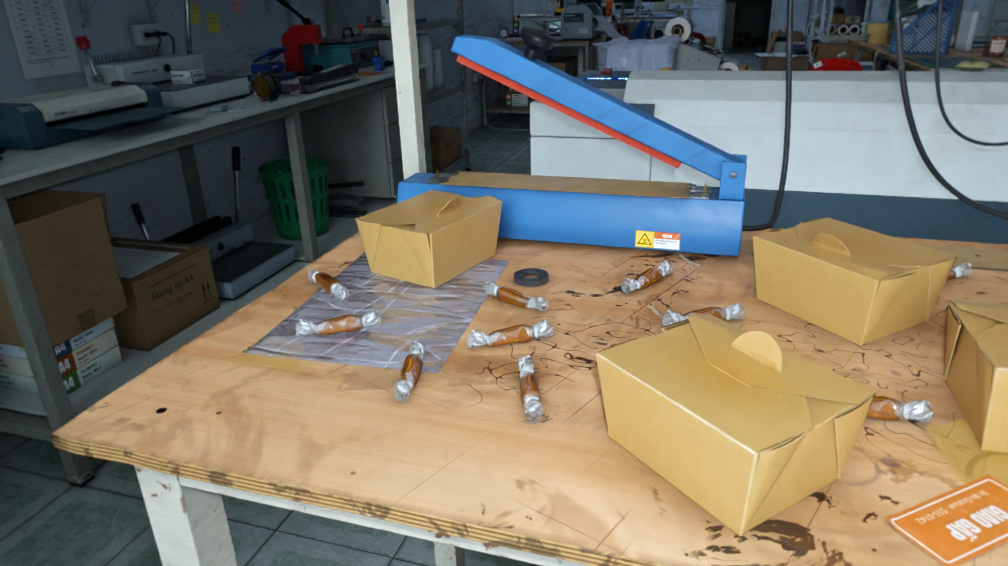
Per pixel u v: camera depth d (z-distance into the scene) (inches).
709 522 15.89
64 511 66.66
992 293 26.70
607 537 15.55
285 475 17.91
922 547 14.96
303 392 21.62
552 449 18.57
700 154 30.33
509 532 15.79
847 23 358.69
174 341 83.30
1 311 68.02
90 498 68.29
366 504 16.92
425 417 20.15
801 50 358.08
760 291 26.59
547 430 19.37
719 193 30.52
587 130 42.98
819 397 15.88
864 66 192.84
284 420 20.23
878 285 21.95
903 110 37.58
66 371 72.15
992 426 17.57
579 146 43.52
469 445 18.84
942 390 20.61
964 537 15.19
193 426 20.09
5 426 69.87
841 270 22.93
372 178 129.69
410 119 36.78
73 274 70.12
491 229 31.19
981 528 15.42
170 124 80.31
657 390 16.36
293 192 140.72
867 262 23.04
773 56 358.60
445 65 207.98
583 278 29.32
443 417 20.12
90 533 63.80
